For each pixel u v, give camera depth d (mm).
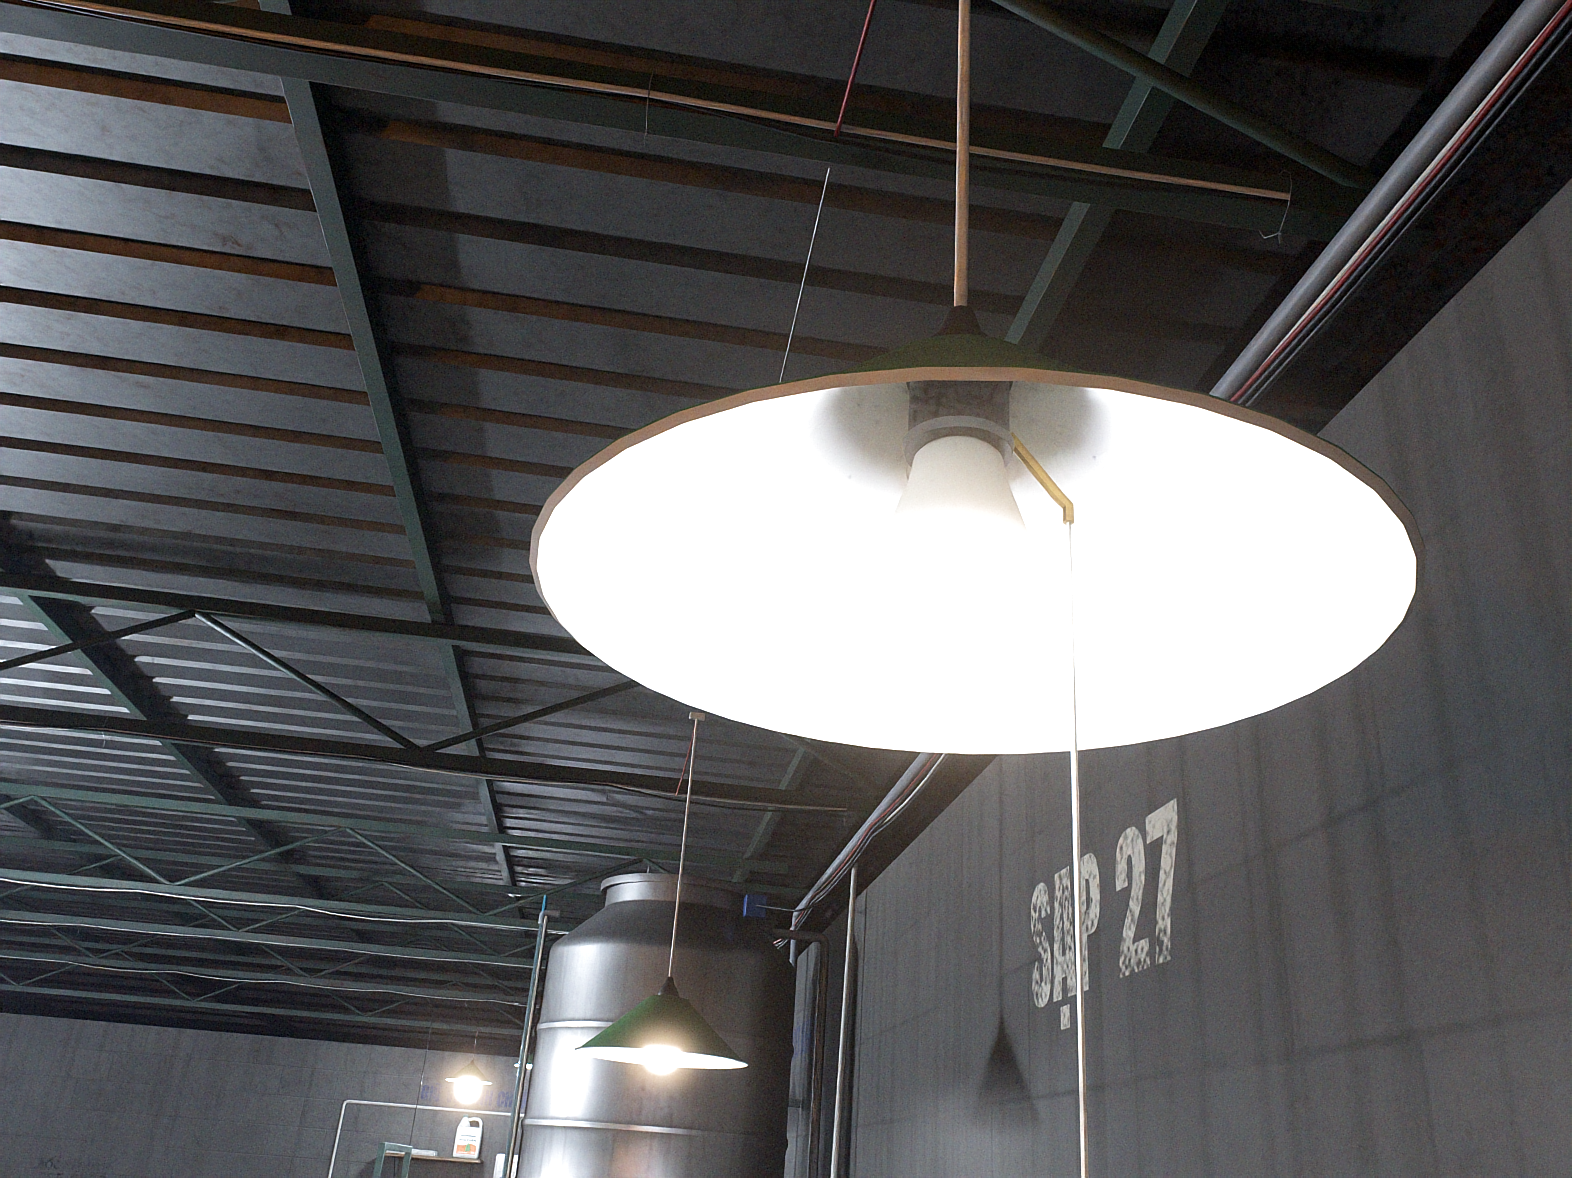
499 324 2252
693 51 1675
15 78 1808
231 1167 9016
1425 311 2245
